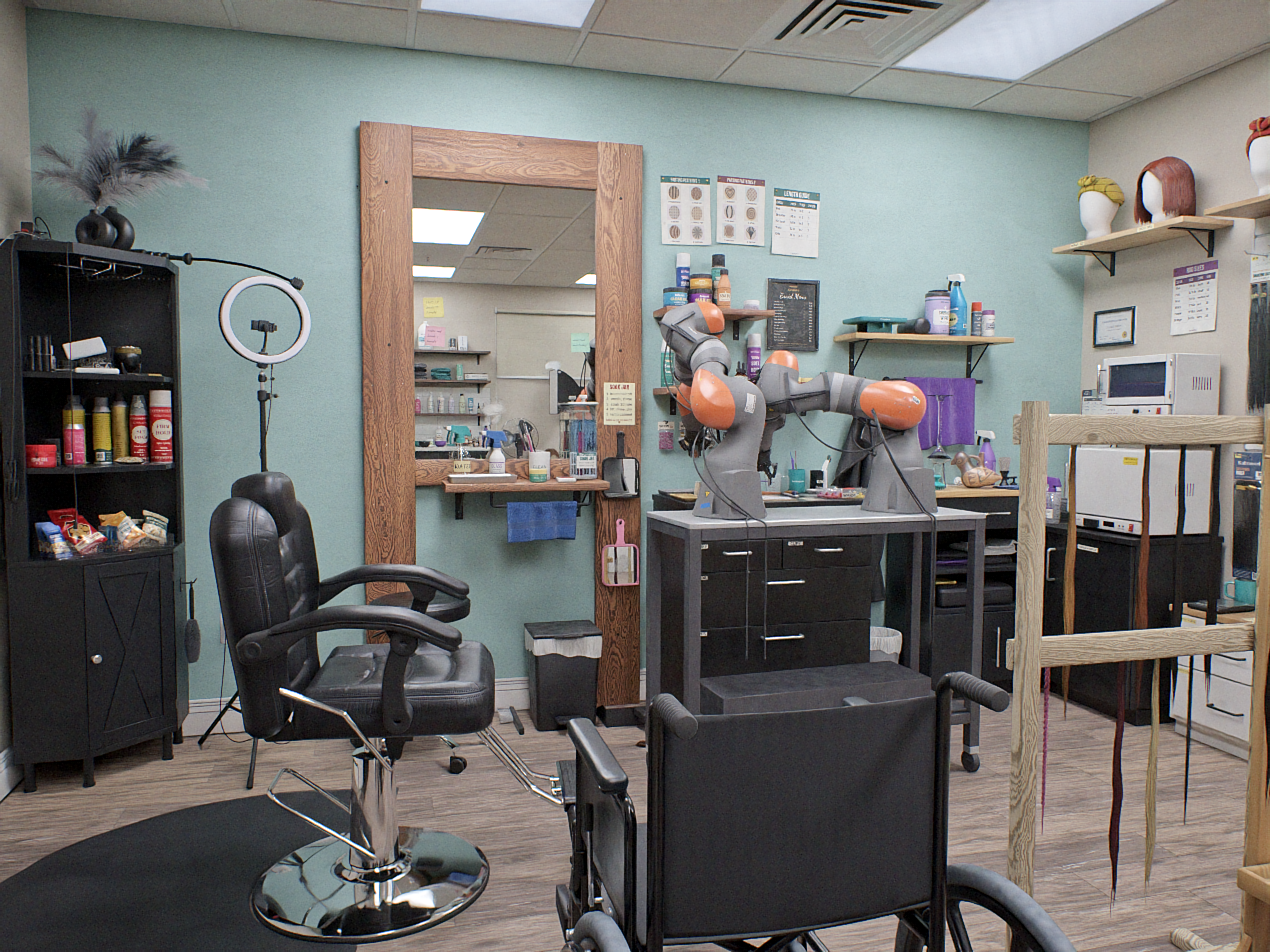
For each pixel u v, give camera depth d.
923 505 3.084
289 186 3.457
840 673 3.202
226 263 3.235
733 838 1.220
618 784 1.264
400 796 2.931
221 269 3.413
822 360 4.081
